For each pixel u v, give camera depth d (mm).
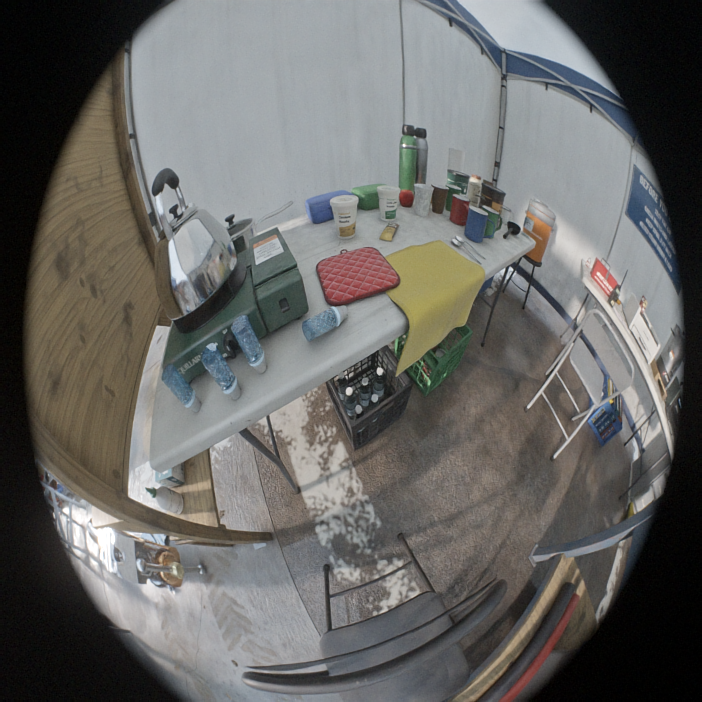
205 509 413
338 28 352
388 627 239
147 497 625
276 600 497
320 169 831
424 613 249
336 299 410
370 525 729
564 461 646
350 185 964
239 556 600
